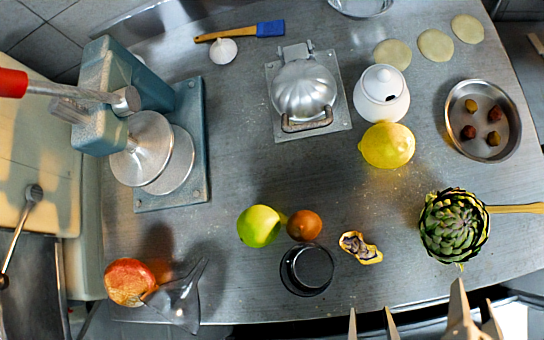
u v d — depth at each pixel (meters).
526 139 0.476
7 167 0.521
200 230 0.601
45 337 0.668
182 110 0.648
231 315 0.553
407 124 0.544
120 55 0.473
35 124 0.611
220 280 0.572
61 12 0.596
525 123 0.482
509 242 0.453
